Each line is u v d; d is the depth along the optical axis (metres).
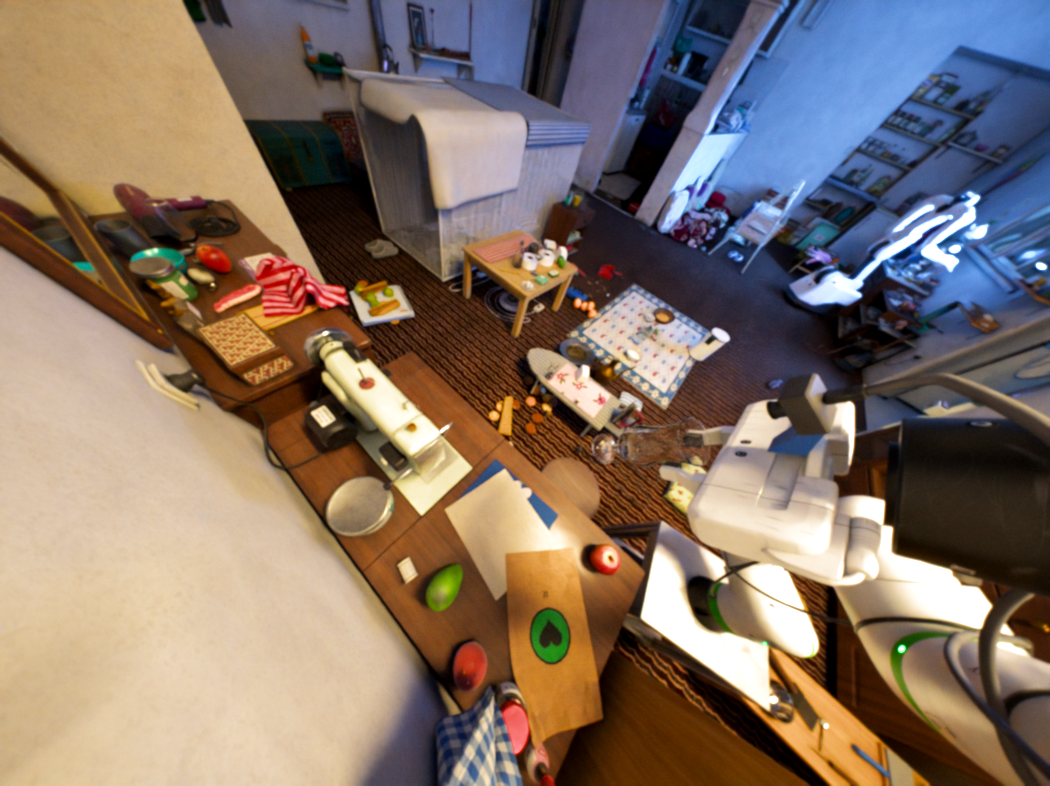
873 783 0.845
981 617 0.283
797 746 0.855
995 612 0.182
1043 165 3.006
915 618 0.300
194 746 0.155
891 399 2.728
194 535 0.266
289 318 0.715
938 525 0.133
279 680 0.229
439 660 0.466
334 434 0.527
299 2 2.184
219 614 0.227
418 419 0.447
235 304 0.711
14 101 0.634
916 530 0.140
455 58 3.054
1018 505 0.116
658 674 1.119
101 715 0.135
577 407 1.530
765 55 3.933
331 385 0.498
